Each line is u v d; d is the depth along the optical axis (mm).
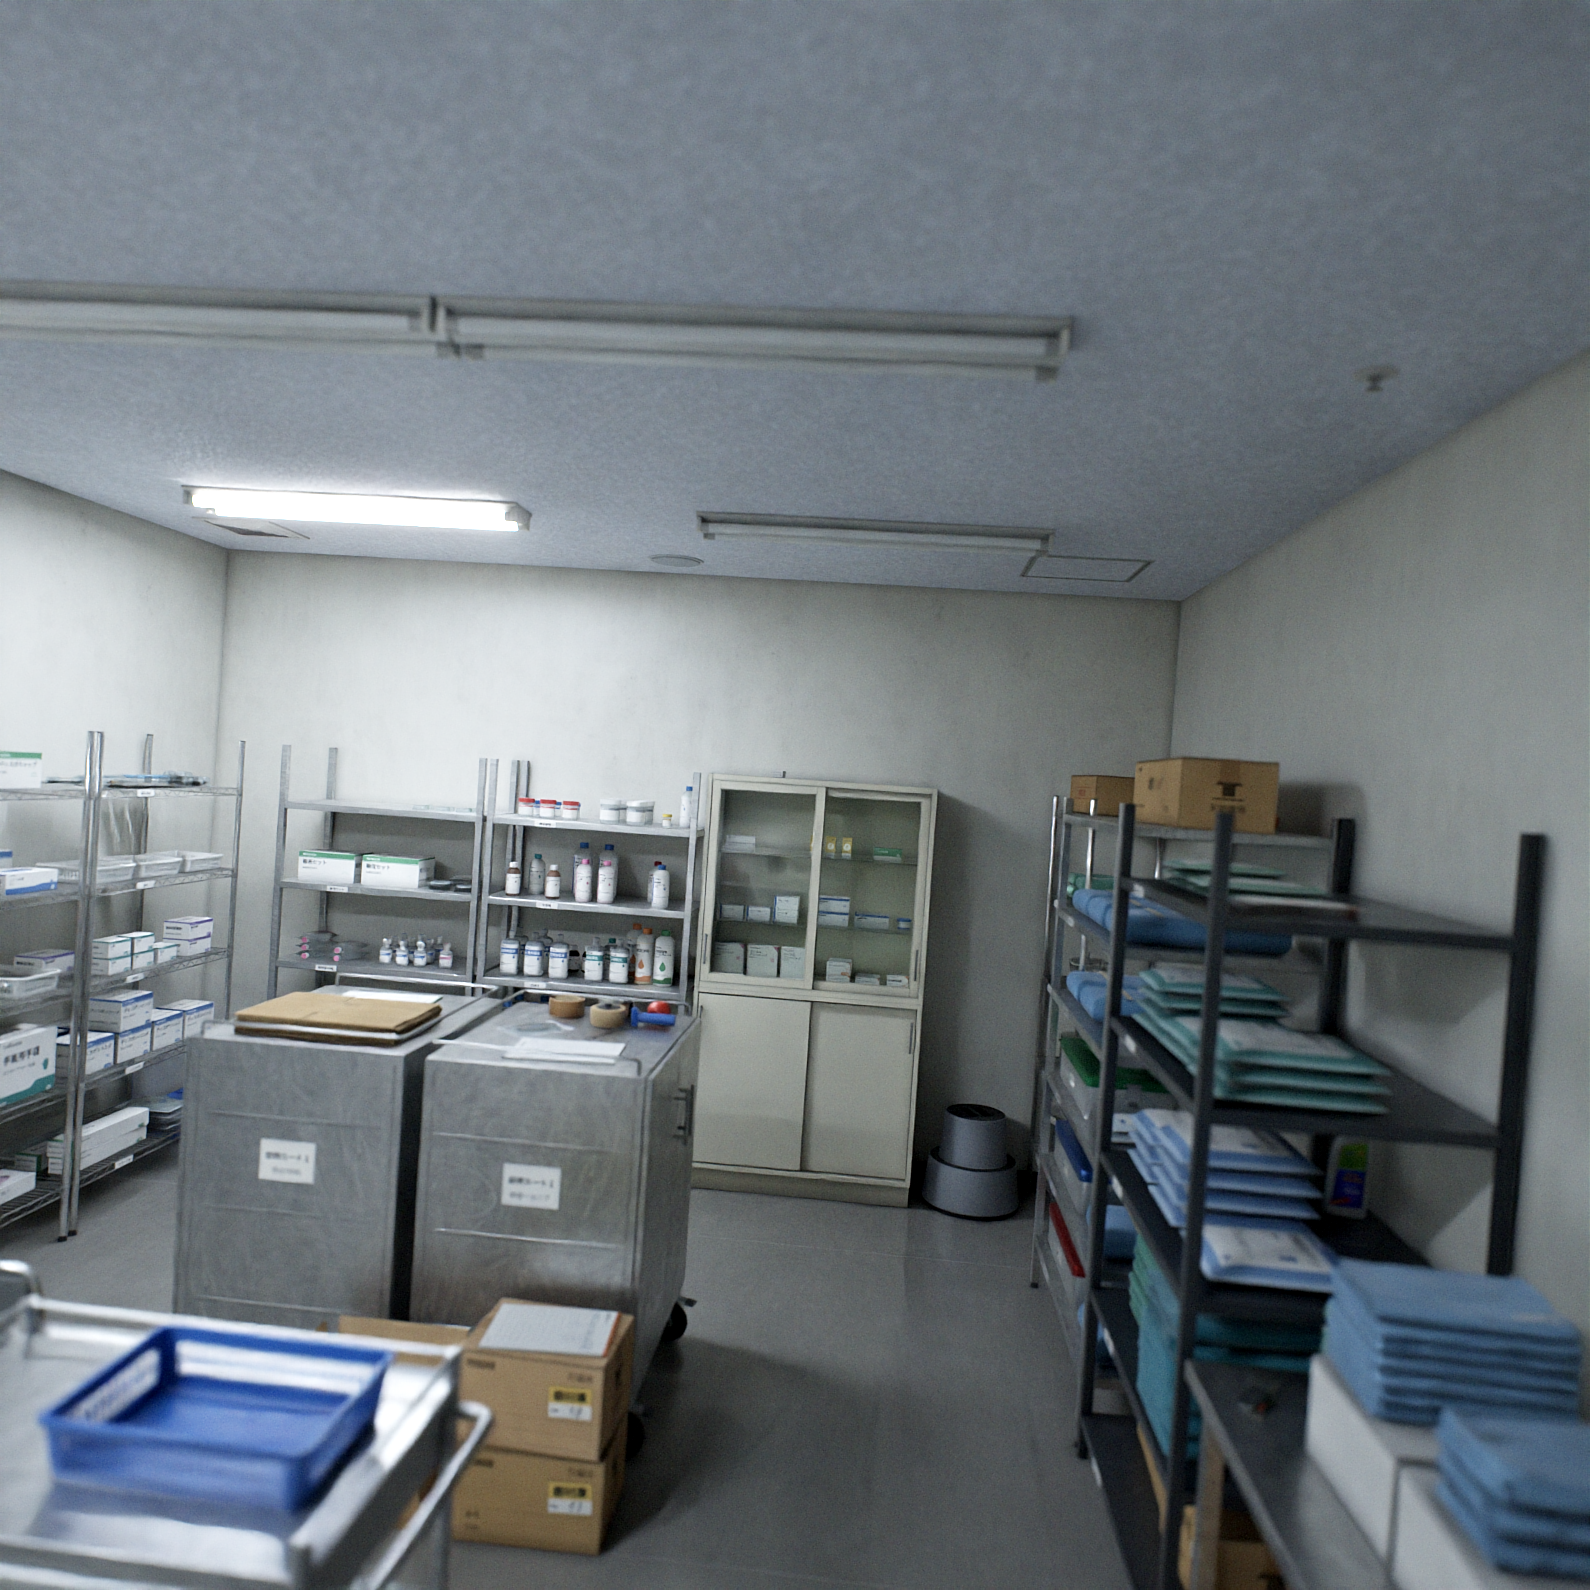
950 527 3955
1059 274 1999
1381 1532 1642
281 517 4310
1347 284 1963
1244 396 2534
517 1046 3118
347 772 5478
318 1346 1653
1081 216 1794
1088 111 1517
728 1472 2964
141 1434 1412
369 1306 2994
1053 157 1633
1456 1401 1696
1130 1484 2830
